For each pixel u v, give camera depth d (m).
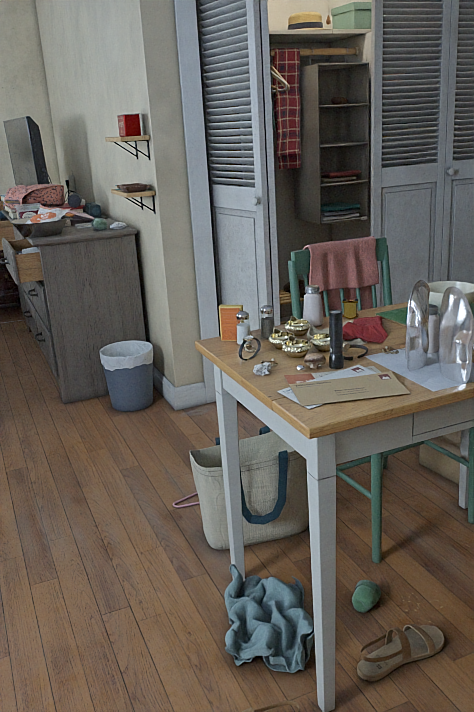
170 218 2.944
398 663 1.626
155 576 2.021
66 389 3.338
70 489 2.544
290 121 3.539
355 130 3.692
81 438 2.963
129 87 2.996
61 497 2.492
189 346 3.149
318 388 1.390
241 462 2.221
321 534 1.359
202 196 2.954
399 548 2.081
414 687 1.575
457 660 1.644
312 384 1.410
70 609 1.903
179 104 2.826
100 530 2.271
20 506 2.448
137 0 2.667
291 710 1.534
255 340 1.743
